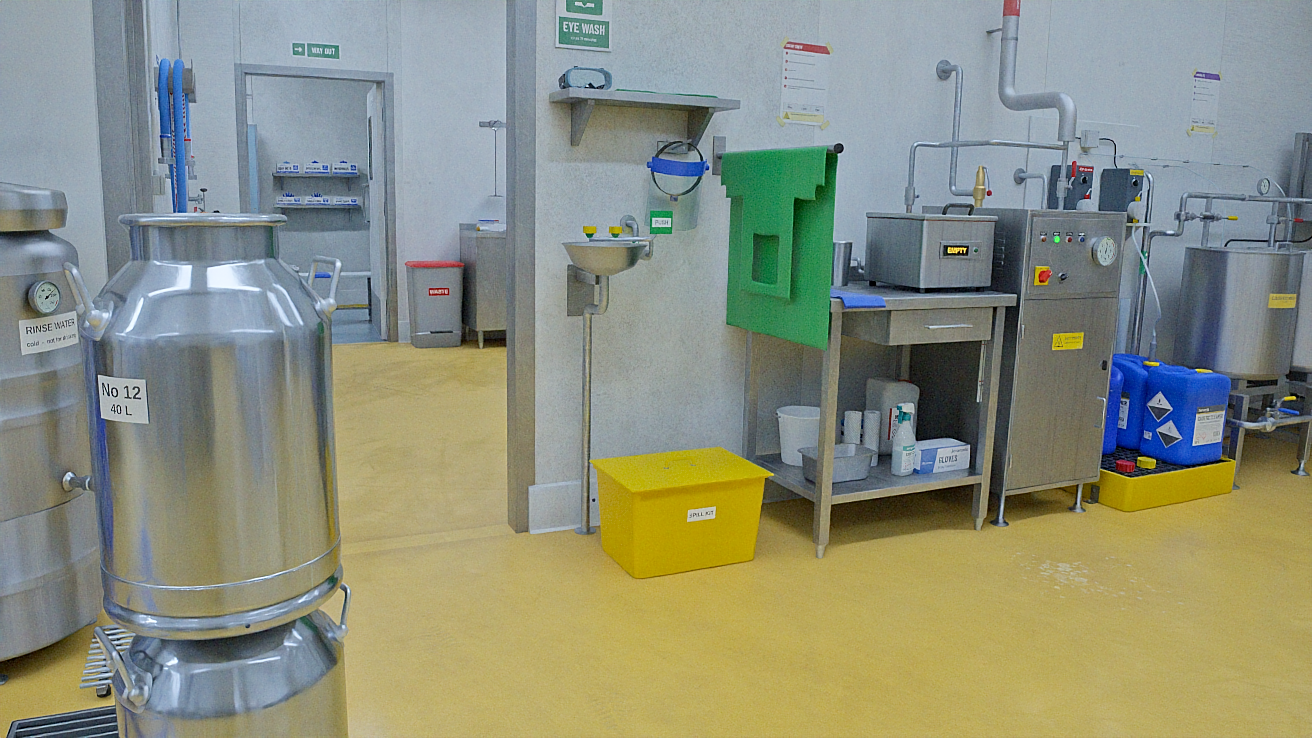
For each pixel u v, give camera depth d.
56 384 2.206
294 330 1.317
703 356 3.513
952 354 3.629
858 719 2.155
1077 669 2.401
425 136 7.292
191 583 1.279
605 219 3.256
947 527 3.466
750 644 2.518
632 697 2.234
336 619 2.598
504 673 2.331
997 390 3.343
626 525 2.942
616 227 3.041
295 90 9.190
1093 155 4.183
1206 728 2.120
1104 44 4.117
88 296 1.230
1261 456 4.552
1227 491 3.927
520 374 3.217
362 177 9.603
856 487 3.203
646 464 3.115
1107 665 2.423
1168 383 3.864
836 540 3.312
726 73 3.356
